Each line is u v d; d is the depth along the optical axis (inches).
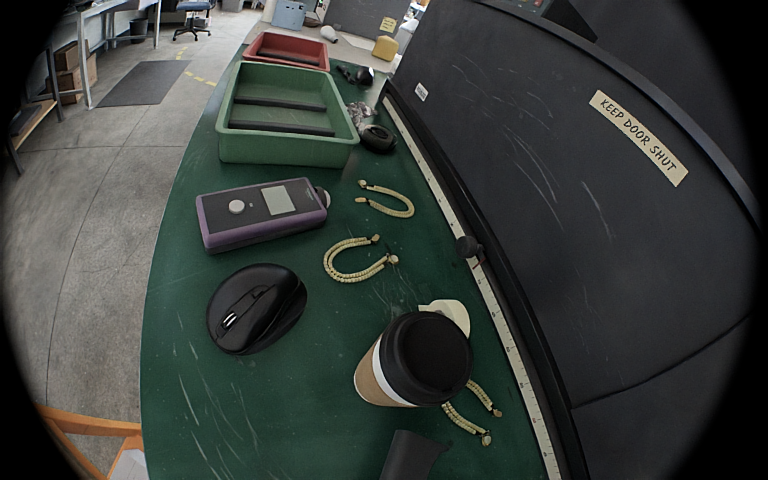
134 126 47.39
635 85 6.13
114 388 20.64
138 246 33.81
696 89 7.99
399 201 16.28
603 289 8.28
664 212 6.06
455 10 15.67
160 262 8.48
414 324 6.57
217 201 10.01
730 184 3.34
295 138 12.92
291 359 8.60
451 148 17.04
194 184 11.29
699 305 4.53
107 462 13.86
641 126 6.56
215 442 5.80
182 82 65.46
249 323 7.86
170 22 95.72
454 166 16.81
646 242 6.73
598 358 7.99
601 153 8.35
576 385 8.62
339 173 15.81
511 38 11.79
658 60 10.28
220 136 11.63
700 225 4.72
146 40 78.41
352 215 14.06
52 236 24.99
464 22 15.01
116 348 23.85
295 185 12.23
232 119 15.12
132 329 26.64
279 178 13.72
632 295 7.11
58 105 32.83
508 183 12.99
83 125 39.88
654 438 4.49
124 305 27.78
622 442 5.64
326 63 21.92
